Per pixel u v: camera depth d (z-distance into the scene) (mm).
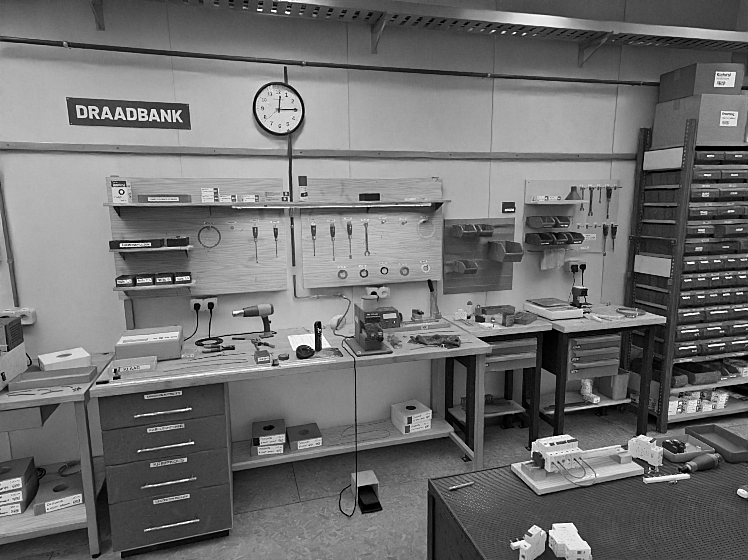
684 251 3306
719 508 1281
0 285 2611
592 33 3092
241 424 3101
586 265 3651
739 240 3427
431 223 3186
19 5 2445
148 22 2604
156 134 2698
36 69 2503
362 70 2954
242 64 2762
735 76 3246
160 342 2456
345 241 3042
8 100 2492
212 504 2389
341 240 3034
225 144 2804
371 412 3347
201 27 2676
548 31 3033
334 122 2957
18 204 2574
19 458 2775
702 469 1448
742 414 3828
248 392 3080
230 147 2814
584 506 1286
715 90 3236
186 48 2672
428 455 3232
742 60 3734
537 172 3406
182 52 2599
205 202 2628
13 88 2489
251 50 2764
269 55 2794
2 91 2479
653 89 3559
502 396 3631
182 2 2534
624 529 1199
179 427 2282
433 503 1377
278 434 2865
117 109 2624
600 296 3733
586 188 3523
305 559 2324
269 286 2954
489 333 2988
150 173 2720
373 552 2362
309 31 2834
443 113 3143
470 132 3216
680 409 3603
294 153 2899
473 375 3063
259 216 2870
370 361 2475
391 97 3030
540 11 3216
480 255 3380
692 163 3201
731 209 3350
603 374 3239
